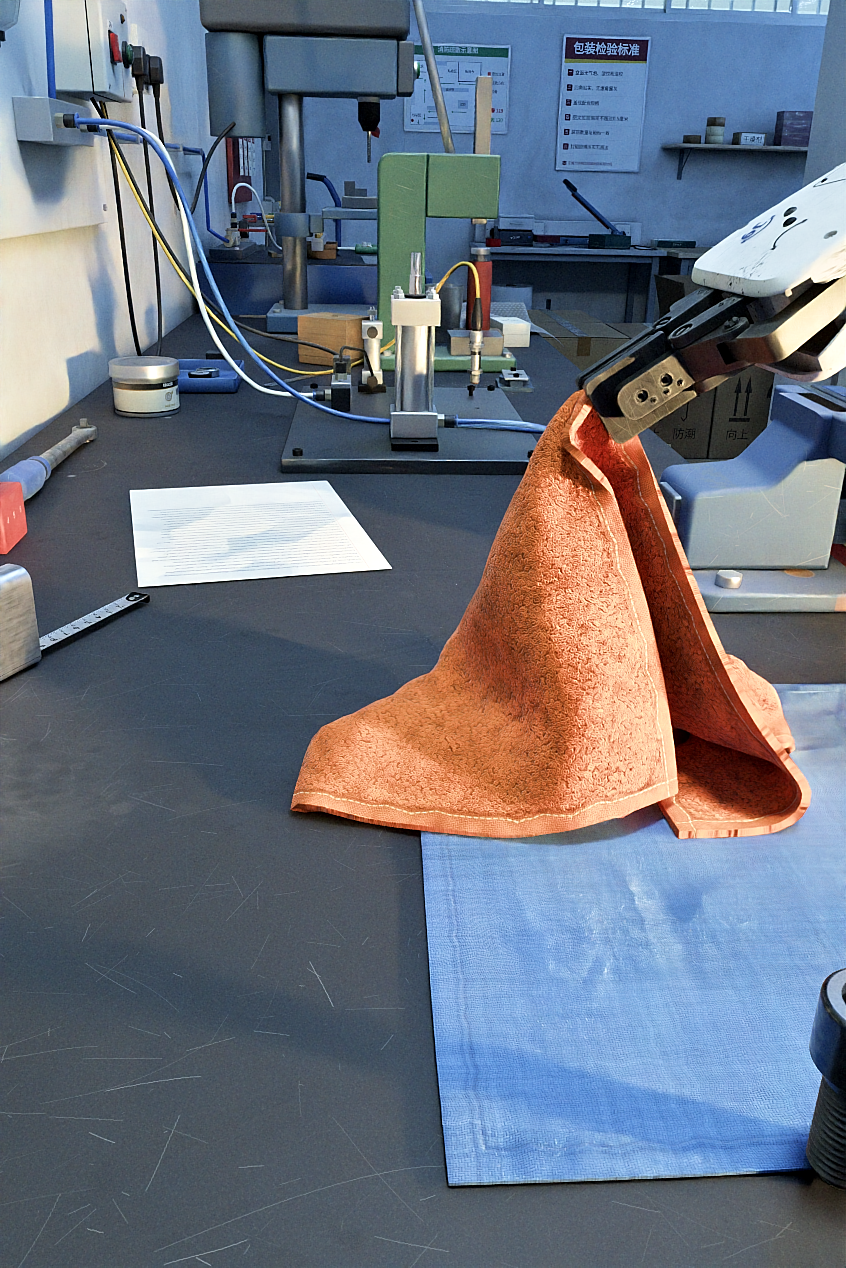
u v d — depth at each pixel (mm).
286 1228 284
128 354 1637
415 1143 310
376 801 464
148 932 394
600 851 443
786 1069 336
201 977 372
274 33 1822
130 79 1319
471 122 6140
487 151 1520
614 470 473
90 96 1249
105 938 390
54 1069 332
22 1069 332
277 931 396
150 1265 273
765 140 6096
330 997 365
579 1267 275
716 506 722
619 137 6220
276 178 5278
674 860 439
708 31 6036
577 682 450
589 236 6121
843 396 761
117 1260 274
